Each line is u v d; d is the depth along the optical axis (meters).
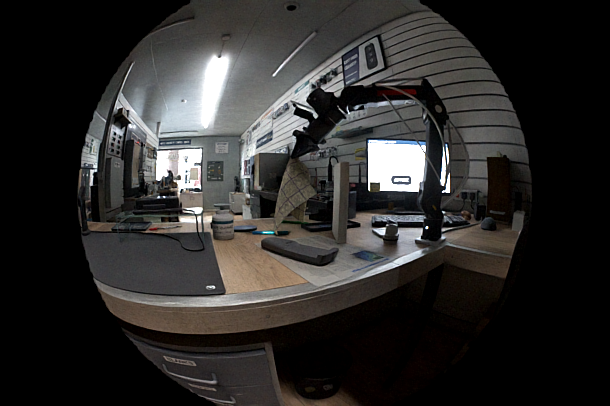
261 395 0.313
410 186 1.099
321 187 2.396
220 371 0.275
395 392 0.525
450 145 0.486
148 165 3.416
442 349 0.776
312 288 0.338
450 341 0.819
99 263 0.245
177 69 1.993
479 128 0.854
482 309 0.732
